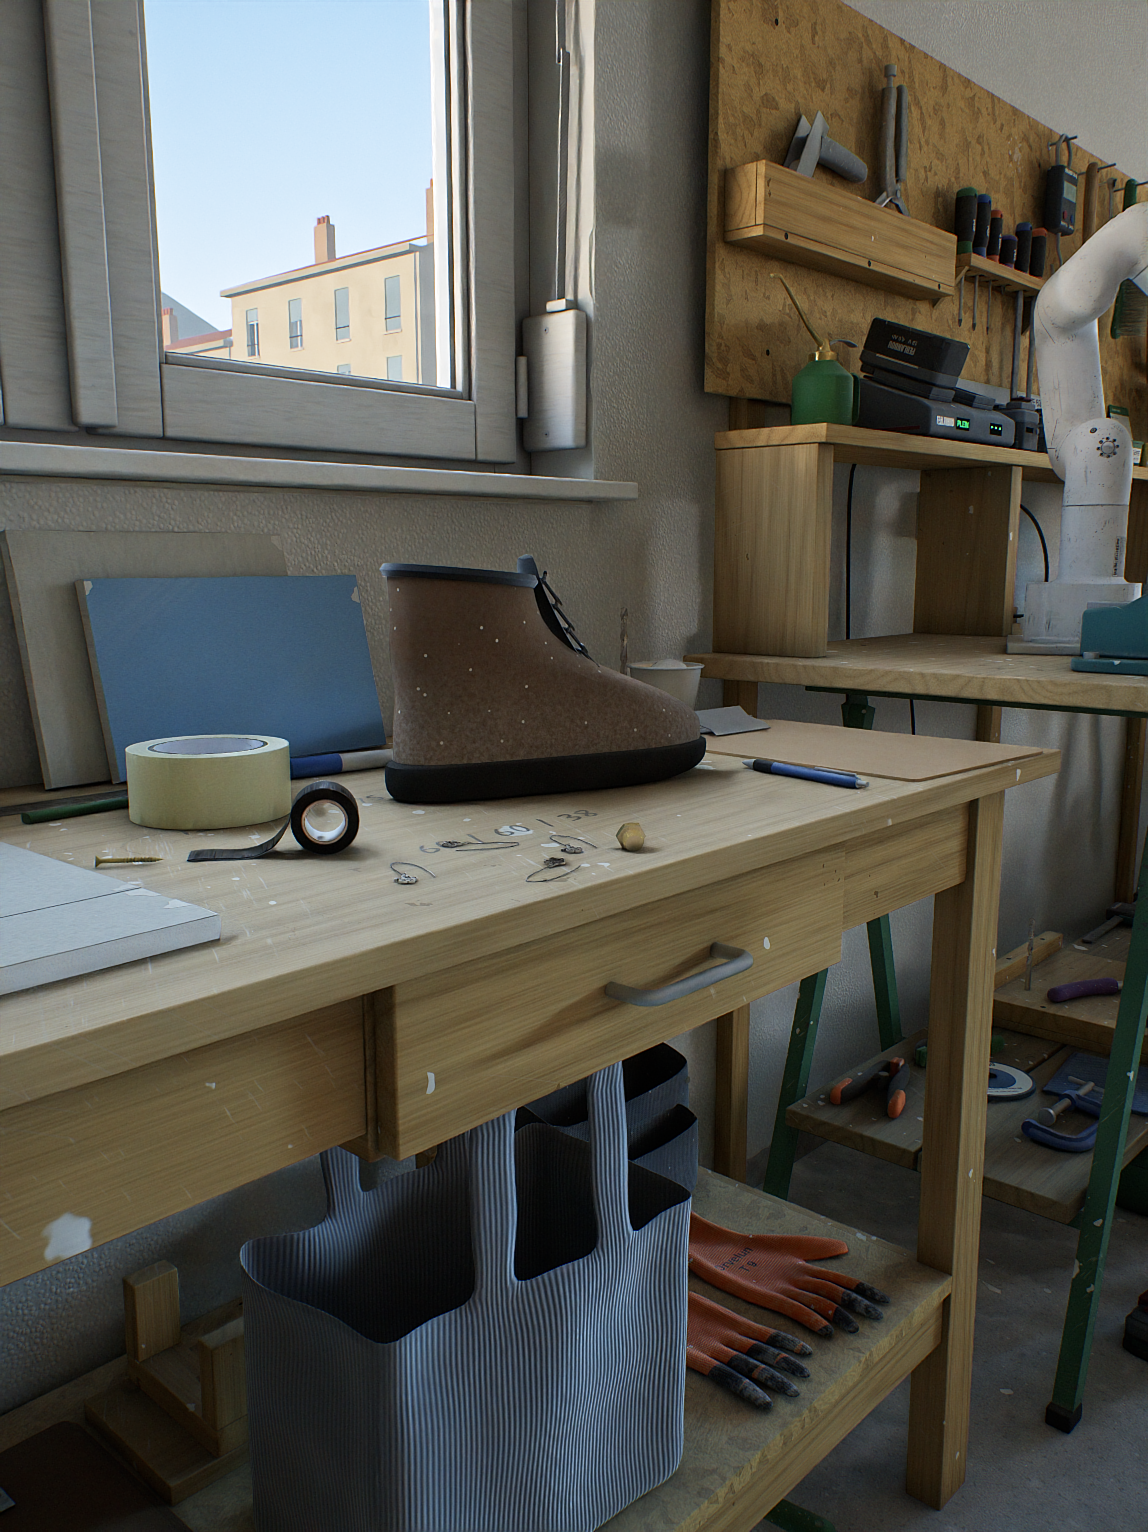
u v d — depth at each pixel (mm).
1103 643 1367
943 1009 1236
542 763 977
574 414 1490
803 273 1707
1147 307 2573
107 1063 508
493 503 1401
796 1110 1683
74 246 1092
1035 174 2185
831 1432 1127
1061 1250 1808
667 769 1038
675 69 1539
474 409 1473
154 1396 1053
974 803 1186
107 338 1123
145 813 872
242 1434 1001
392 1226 989
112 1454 1019
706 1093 1853
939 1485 1311
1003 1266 1767
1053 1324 1635
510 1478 856
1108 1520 1306
